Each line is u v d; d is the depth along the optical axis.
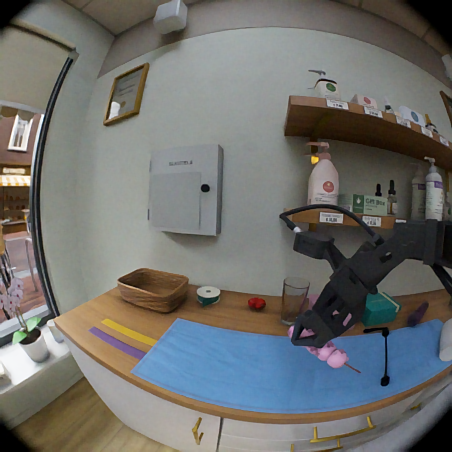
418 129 0.217
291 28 0.408
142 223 0.699
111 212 0.747
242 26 0.462
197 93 0.572
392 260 0.113
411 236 0.098
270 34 0.444
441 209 0.232
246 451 0.205
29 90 0.324
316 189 0.365
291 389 0.206
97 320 0.364
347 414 0.117
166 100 0.609
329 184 0.352
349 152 0.458
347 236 0.495
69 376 0.588
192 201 0.553
